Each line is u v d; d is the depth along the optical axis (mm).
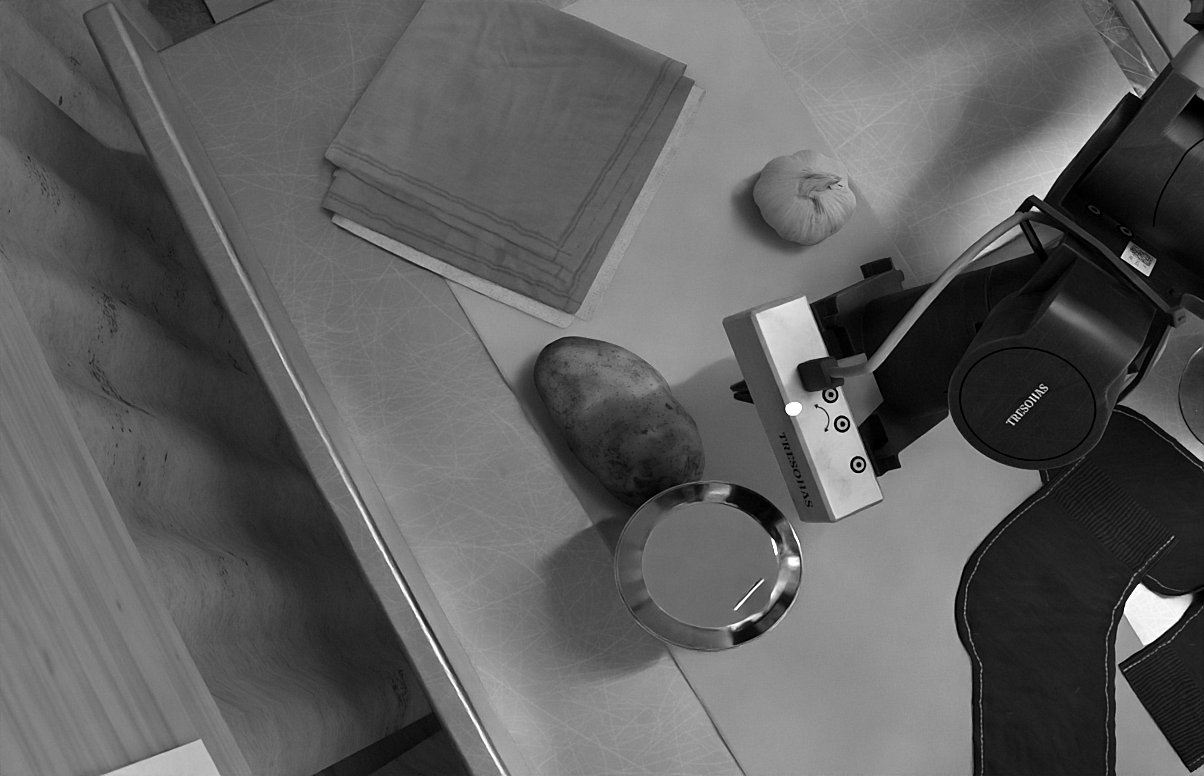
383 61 843
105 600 349
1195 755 801
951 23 847
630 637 812
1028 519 814
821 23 846
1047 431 558
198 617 646
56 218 751
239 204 835
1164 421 824
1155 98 550
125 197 960
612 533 815
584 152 827
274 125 840
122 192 953
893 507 817
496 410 824
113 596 356
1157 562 812
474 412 824
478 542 817
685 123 836
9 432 343
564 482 820
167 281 938
